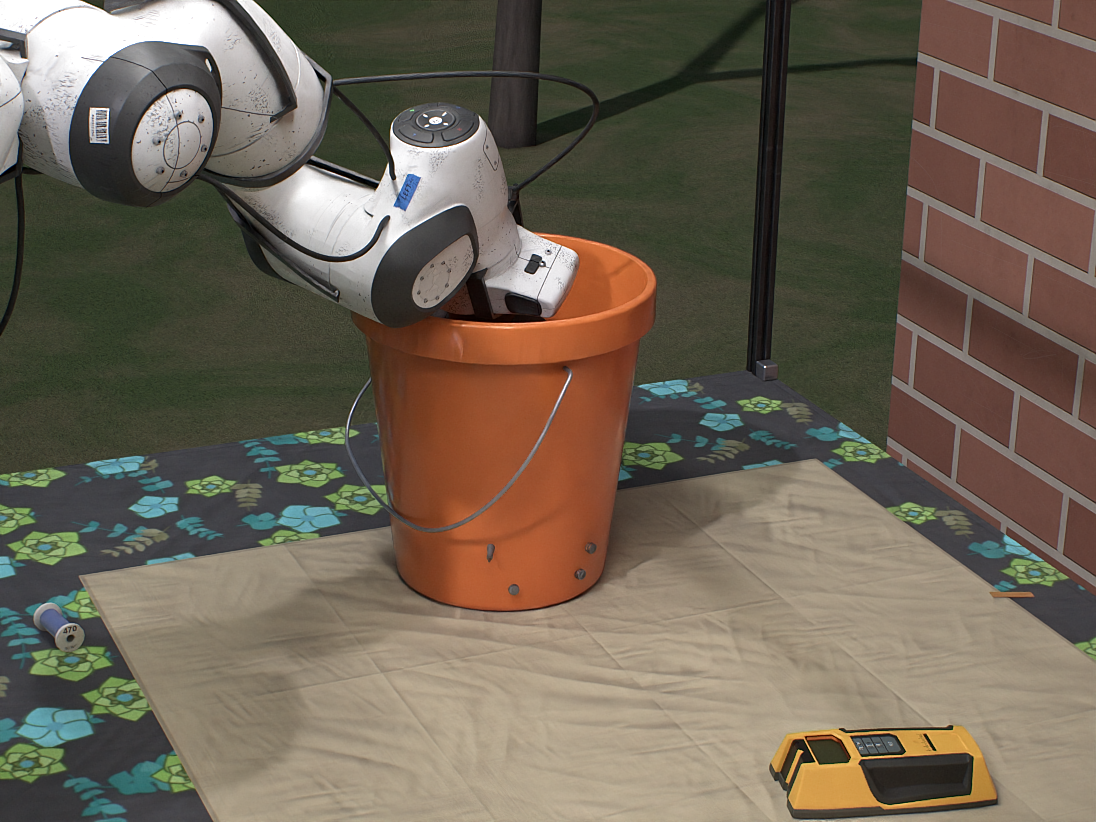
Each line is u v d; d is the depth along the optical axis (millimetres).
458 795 1671
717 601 1979
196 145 1416
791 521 2141
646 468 2256
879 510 2169
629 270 1987
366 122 1666
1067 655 1897
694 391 2458
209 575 2009
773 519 2144
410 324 1793
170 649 1877
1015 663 1882
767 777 1704
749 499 2187
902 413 2580
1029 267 2312
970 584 2021
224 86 1504
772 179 2432
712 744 1748
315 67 1602
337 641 1896
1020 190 2309
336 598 1971
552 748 1738
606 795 1675
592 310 2034
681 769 1712
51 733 1747
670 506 2168
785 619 1949
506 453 1874
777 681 1845
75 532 2090
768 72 2385
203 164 1440
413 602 1967
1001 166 2334
